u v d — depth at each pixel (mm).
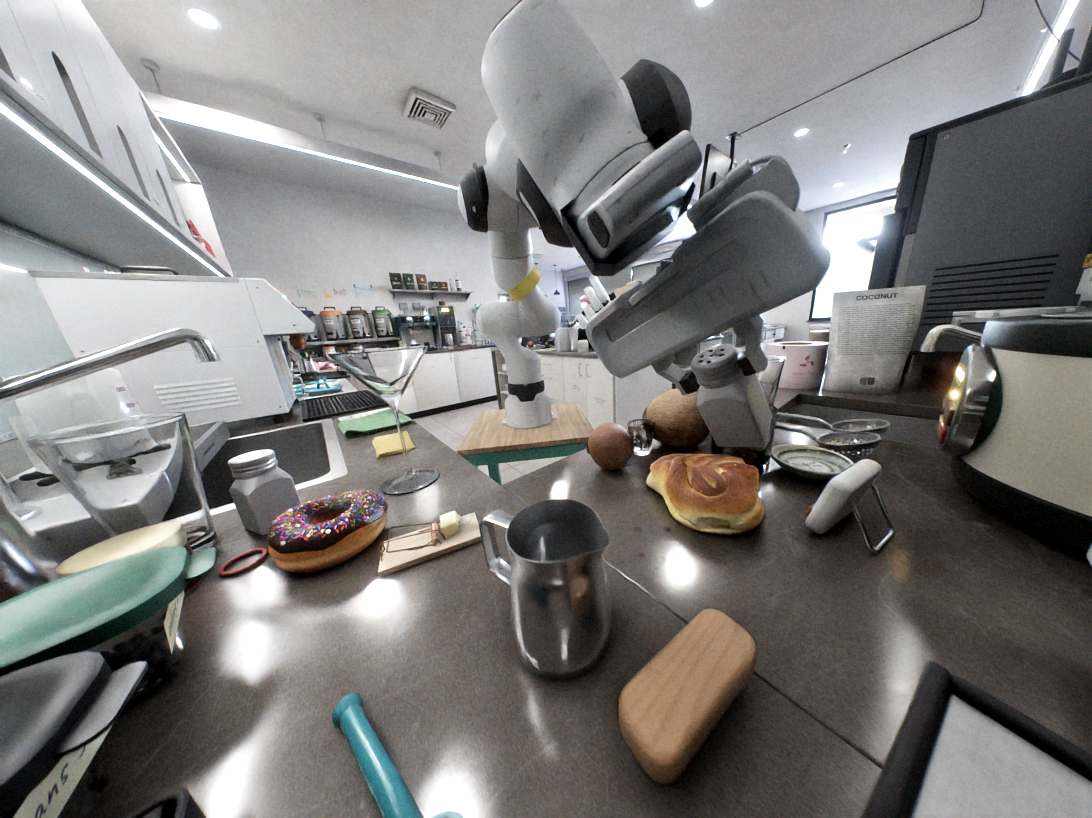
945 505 341
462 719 179
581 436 836
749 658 172
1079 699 171
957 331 524
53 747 122
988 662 191
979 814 110
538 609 185
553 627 185
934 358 1241
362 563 308
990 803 113
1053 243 632
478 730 174
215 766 165
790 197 177
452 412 4351
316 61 1858
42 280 600
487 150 474
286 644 230
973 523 310
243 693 199
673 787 148
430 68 1957
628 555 297
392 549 316
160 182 1225
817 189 4316
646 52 1939
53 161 751
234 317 771
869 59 2103
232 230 3173
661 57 1982
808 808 139
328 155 2364
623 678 194
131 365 684
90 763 152
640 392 2540
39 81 624
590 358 2411
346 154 2424
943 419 379
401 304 4277
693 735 142
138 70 1942
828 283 5287
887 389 784
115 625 175
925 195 741
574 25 196
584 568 184
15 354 957
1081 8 1824
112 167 830
